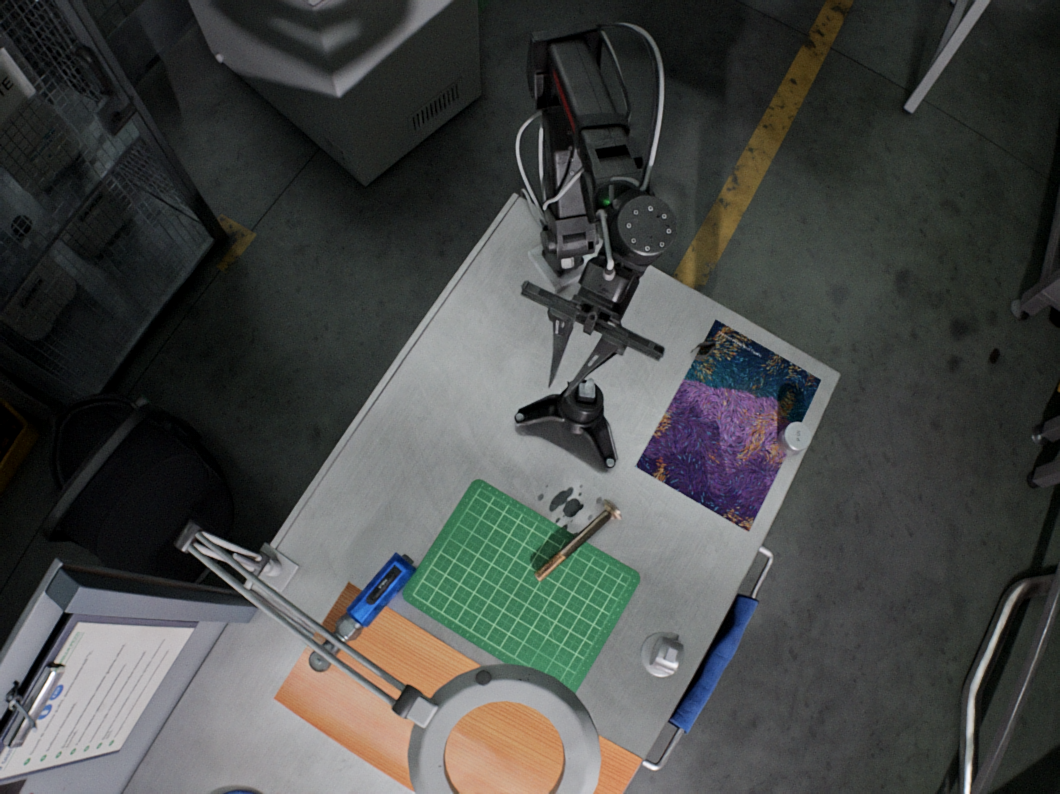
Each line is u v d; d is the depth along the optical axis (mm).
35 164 1527
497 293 1250
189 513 1610
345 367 2136
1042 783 1738
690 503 1140
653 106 746
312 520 1124
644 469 1156
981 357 2174
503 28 2561
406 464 1155
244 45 2165
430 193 2326
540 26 2566
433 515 1130
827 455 2068
